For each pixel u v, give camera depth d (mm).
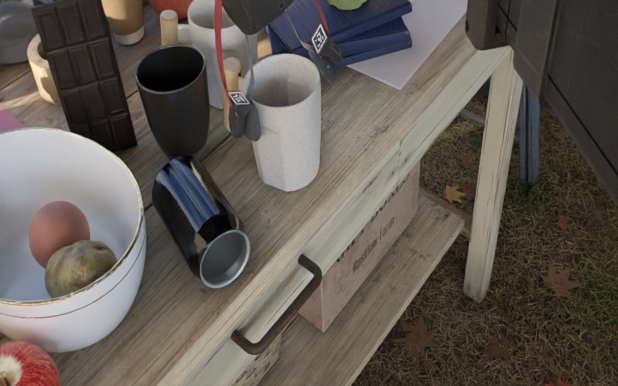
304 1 921
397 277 1404
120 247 690
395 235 1456
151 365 608
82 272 566
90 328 587
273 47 872
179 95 707
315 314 1308
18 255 693
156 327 635
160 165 786
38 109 870
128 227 682
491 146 1351
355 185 777
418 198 1551
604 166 162
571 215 1764
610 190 161
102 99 760
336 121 820
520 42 192
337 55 679
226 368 747
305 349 1302
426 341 1539
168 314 644
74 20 699
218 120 835
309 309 1316
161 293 661
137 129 833
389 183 939
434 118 1002
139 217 602
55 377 551
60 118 855
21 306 547
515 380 1465
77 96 747
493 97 1291
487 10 208
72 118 760
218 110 849
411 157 981
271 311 787
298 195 740
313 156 732
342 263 1284
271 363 1277
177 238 648
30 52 866
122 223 691
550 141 1935
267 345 723
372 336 1313
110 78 750
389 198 1361
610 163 159
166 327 635
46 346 599
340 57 685
